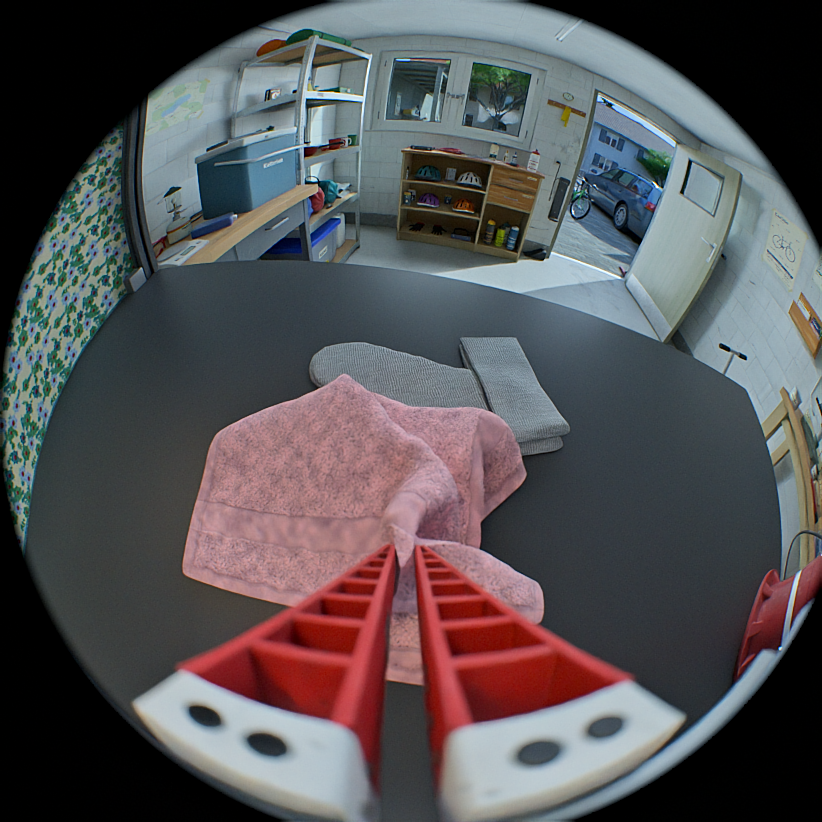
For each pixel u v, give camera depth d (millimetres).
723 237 1025
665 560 185
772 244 521
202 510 171
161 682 75
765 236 572
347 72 1129
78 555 99
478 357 281
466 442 186
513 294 374
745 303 1108
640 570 181
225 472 188
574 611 164
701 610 151
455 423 199
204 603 137
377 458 179
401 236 2365
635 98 747
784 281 542
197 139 564
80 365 227
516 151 1769
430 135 1762
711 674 91
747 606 132
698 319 1725
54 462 133
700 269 1410
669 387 314
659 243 1885
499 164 1675
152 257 344
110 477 164
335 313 310
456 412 208
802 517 278
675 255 1691
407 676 127
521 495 213
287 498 183
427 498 139
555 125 1448
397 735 107
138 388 224
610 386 295
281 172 854
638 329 2073
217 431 212
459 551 131
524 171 1680
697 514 212
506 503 208
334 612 52
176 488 178
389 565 83
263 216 786
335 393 205
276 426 202
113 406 205
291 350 272
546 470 227
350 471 179
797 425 420
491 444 200
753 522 204
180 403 222
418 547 116
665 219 1706
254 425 202
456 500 160
